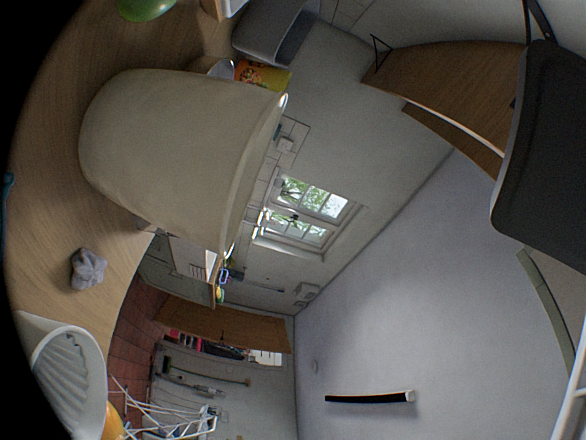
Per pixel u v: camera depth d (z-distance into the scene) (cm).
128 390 59.1
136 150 6.8
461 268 98.3
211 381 172.4
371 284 168.8
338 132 113.8
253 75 32.2
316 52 77.5
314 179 136.6
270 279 225.9
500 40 16.6
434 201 132.7
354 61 82.9
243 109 9.4
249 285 234.1
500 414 39.9
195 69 14.4
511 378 46.9
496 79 18.8
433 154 128.9
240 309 273.8
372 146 122.5
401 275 140.7
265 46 22.0
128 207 9.0
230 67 20.6
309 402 182.8
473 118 23.1
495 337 65.0
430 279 116.1
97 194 8.5
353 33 68.7
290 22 19.4
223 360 203.3
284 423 178.1
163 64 10.3
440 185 131.0
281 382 226.1
